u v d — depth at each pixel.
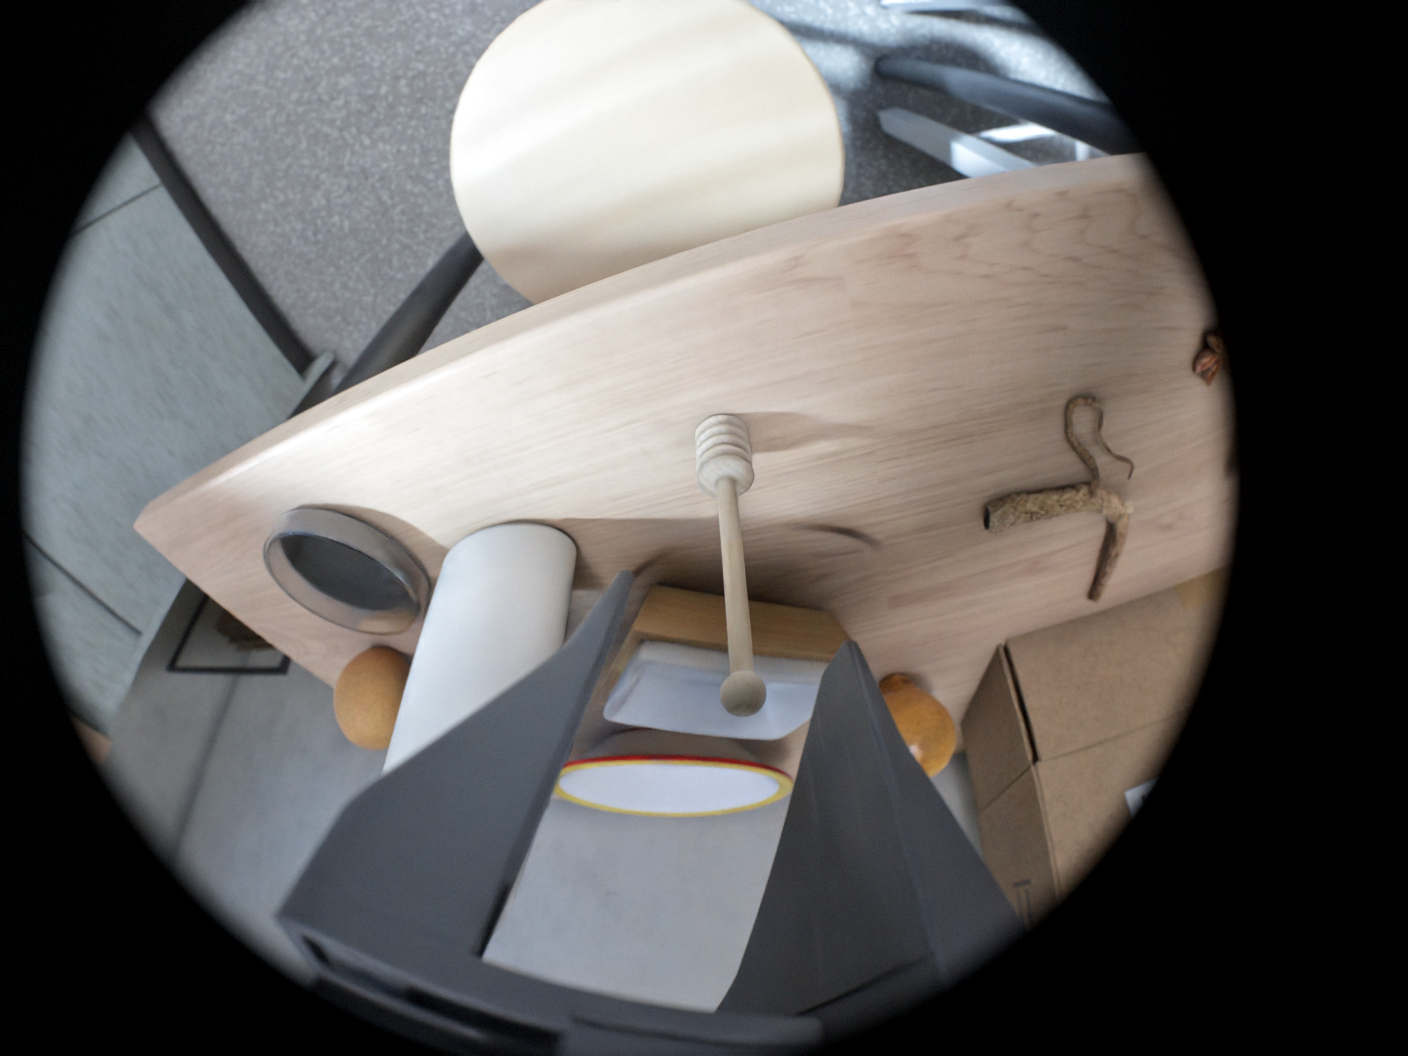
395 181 0.810
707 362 0.188
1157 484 0.208
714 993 0.421
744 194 0.409
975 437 0.201
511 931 0.546
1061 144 0.642
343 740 0.887
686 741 0.395
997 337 0.168
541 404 0.206
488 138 0.384
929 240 0.148
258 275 0.930
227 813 0.838
